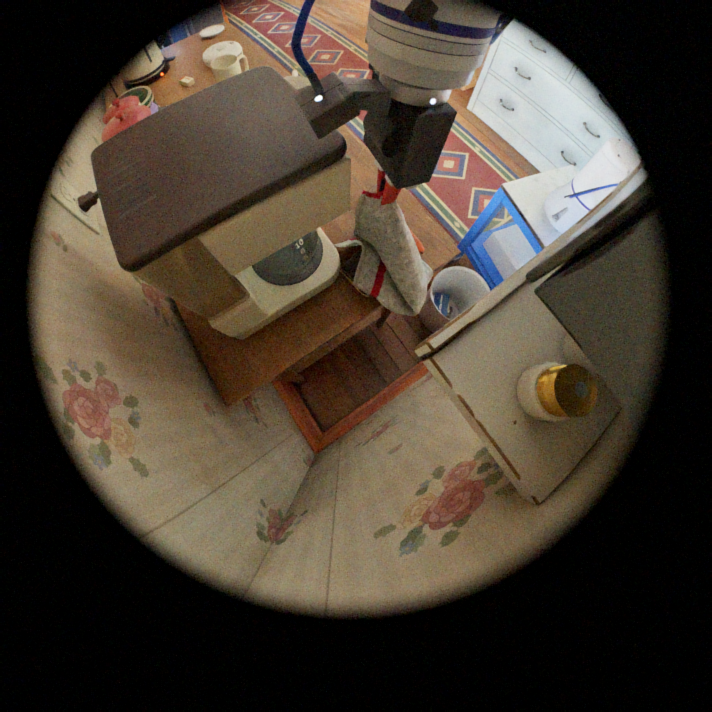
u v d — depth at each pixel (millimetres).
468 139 1719
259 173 249
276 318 515
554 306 86
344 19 2264
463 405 152
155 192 242
